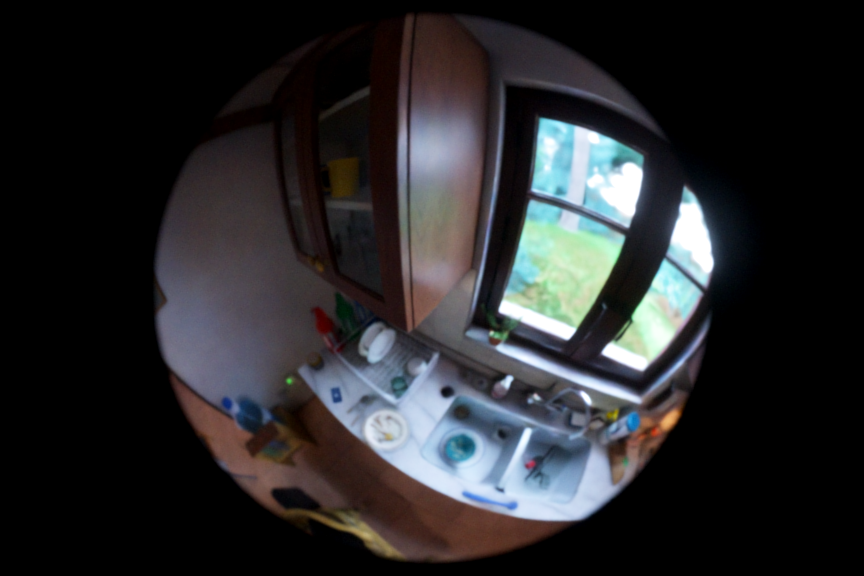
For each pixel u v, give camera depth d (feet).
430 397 2.466
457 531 1.494
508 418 2.286
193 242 1.094
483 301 2.335
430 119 0.621
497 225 1.736
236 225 1.814
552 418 2.000
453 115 0.724
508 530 1.248
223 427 2.116
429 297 1.315
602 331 1.515
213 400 1.455
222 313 1.899
